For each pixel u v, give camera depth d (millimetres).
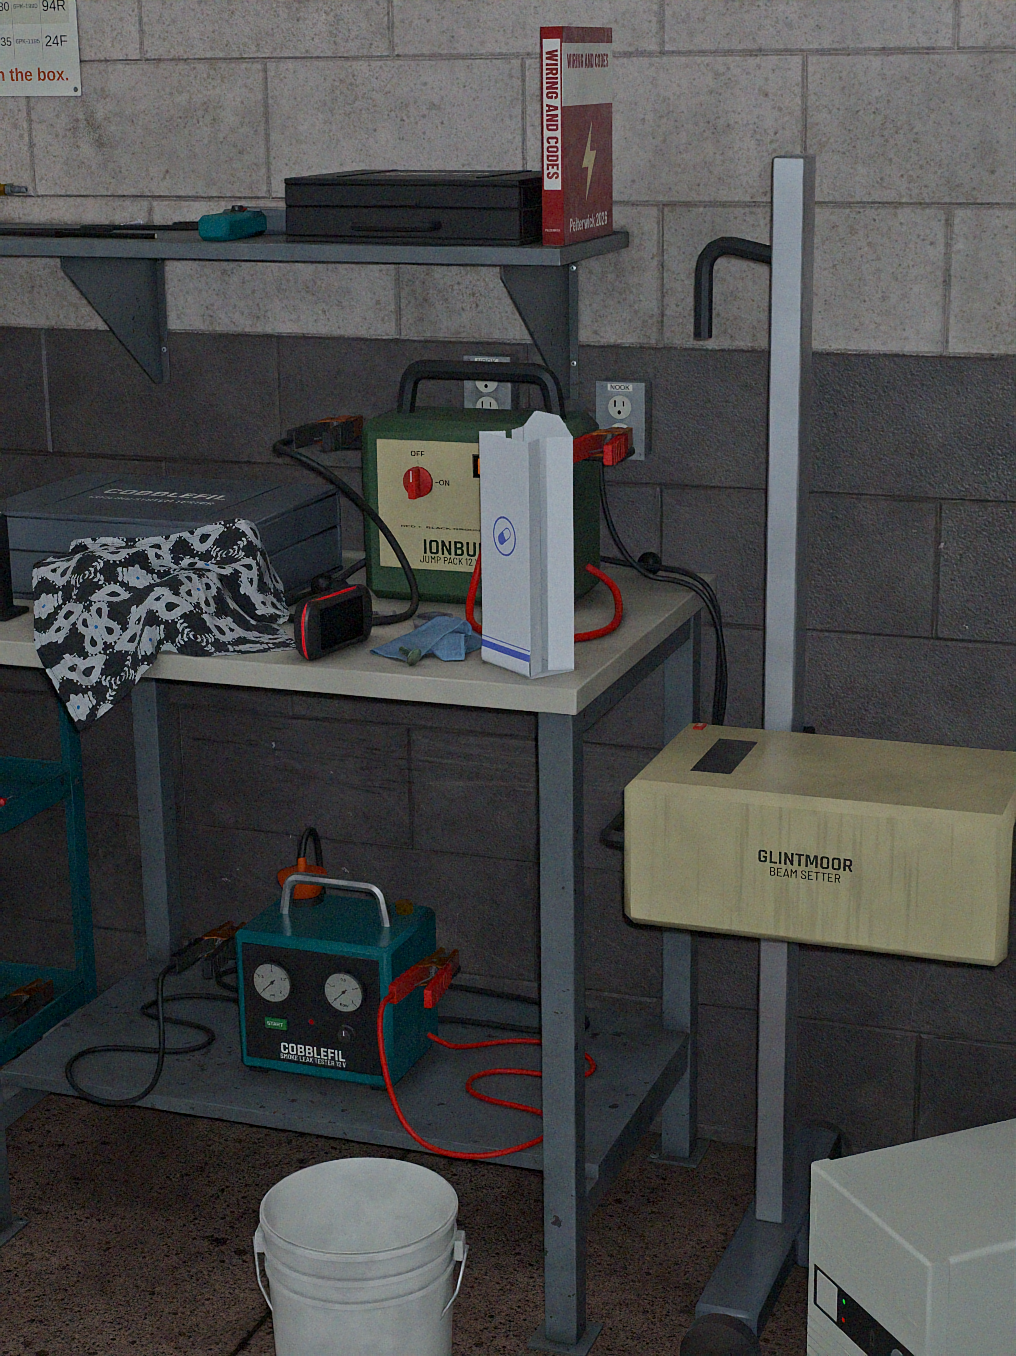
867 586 3149
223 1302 3025
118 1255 3147
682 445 3188
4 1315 3000
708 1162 3390
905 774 2627
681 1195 3293
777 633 2800
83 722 2848
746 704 3254
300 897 3247
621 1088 3160
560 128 2870
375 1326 2607
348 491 2963
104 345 3464
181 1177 3366
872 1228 2487
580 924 2776
